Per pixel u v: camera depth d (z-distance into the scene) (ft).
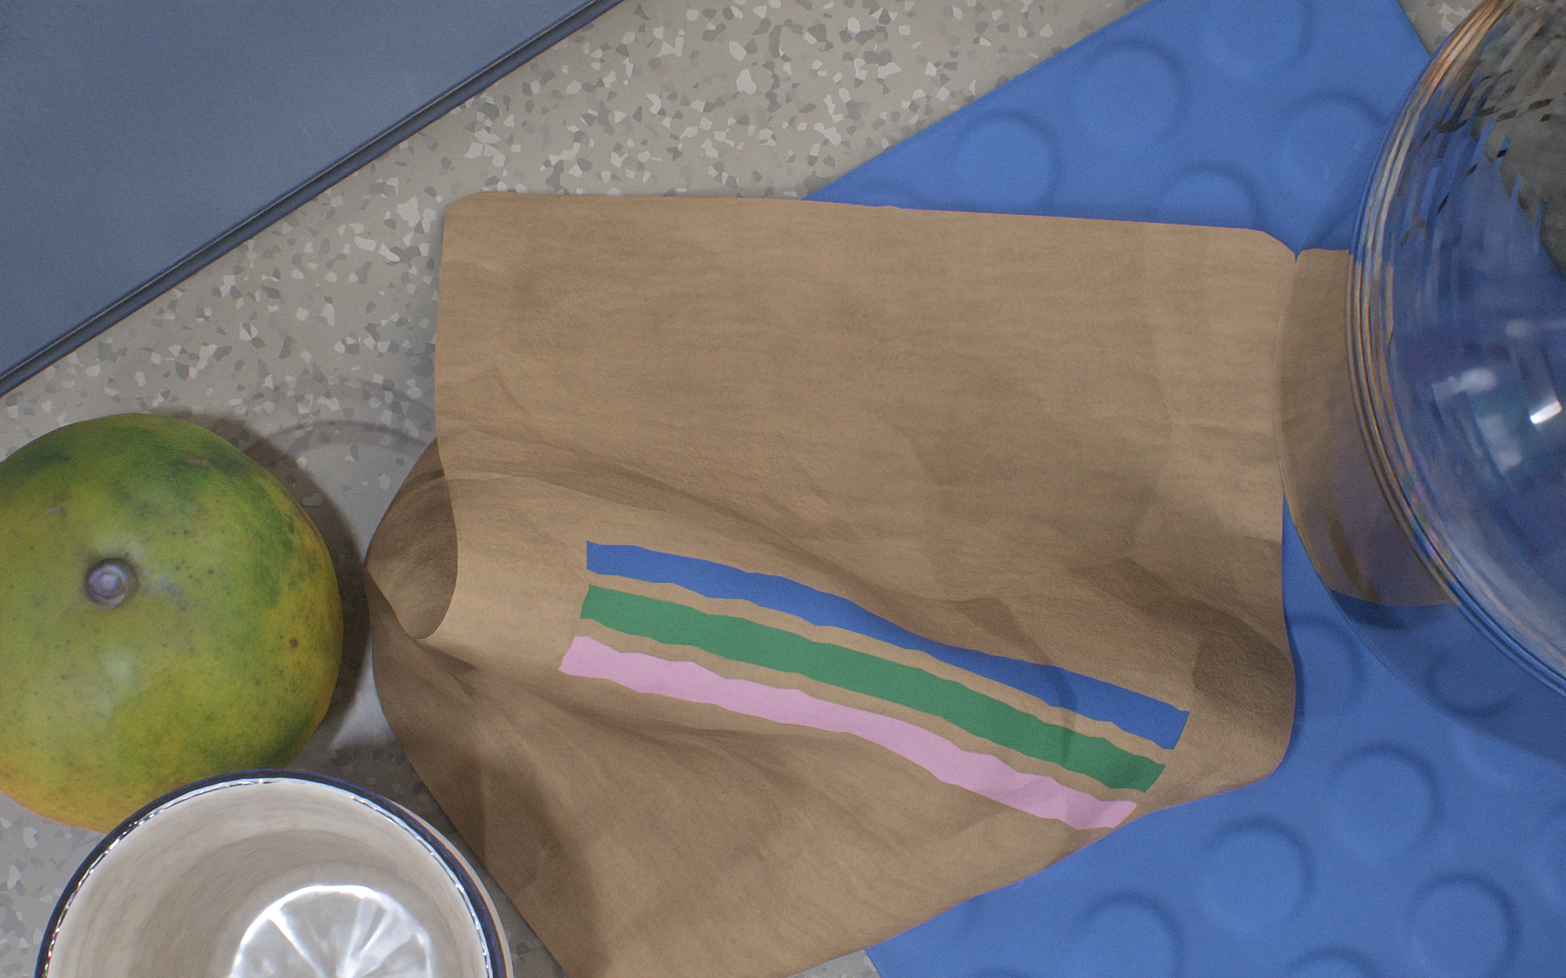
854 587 2.486
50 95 2.640
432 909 2.615
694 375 2.640
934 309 2.668
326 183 2.687
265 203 2.633
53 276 2.627
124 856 2.284
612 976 2.622
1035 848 2.533
